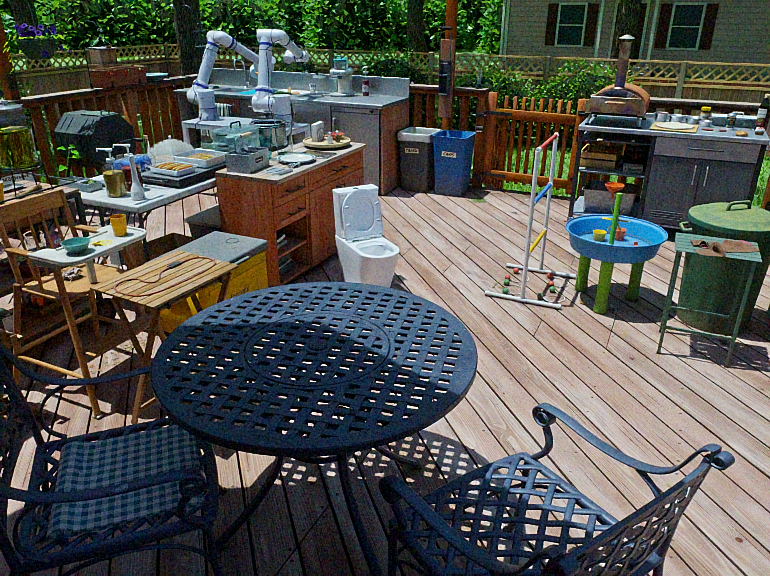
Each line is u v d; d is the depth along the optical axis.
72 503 1.816
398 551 1.836
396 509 1.666
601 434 2.803
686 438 2.778
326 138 4.743
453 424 2.869
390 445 2.731
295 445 1.634
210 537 1.801
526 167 6.256
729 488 2.491
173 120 7.156
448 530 1.495
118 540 1.714
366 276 3.977
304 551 2.200
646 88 10.852
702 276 3.583
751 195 4.693
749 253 3.149
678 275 4.454
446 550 1.690
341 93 6.552
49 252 2.735
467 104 6.301
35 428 2.052
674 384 3.174
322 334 2.185
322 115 6.219
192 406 1.792
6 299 4.077
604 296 3.844
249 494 2.457
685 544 2.231
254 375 1.941
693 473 1.403
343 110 6.102
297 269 4.317
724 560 2.168
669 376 3.242
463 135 6.297
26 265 3.264
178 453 2.035
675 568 2.137
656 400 3.045
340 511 2.375
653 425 2.864
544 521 1.786
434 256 4.783
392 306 2.389
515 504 1.849
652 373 3.268
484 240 5.108
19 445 1.917
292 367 1.987
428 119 6.488
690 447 2.721
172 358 2.036
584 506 1.847
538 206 5.974
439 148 6.109
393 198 6.214
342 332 2.201
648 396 3.076
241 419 1.737
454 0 5.919
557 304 3.944
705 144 4.694
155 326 2.480
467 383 1.902
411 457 2.659
